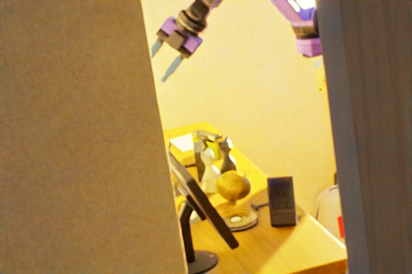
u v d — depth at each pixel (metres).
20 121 1.642
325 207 3.749
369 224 0.412
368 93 0.382
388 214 0.388
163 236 1.748
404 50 0.341
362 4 0.370
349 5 0.383
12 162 1.655
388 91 0.362
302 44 2.986
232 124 3.778
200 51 3.683
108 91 1.666
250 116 3.787
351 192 0.556
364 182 0.408
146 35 1.660
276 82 3.781
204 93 3.723
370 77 0.377
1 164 1.651
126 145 1.695
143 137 1.699
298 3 2.886
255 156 3.829
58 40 1.627
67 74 1.643
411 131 0.349
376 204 0.399
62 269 1.718
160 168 1.718
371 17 0.364
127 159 1.701
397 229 0.382
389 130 0.369
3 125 1.637
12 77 1.623
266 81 3.771
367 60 0.376
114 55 1.655
